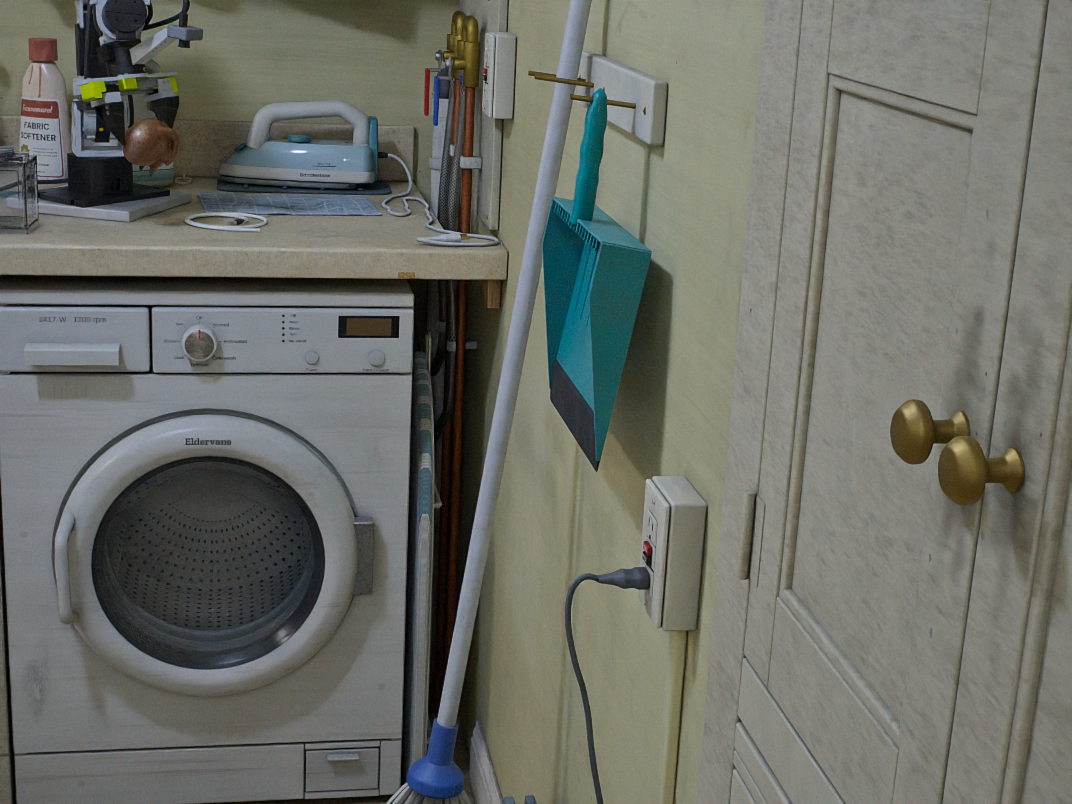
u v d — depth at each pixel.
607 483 1.759
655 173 1.554
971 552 0.843
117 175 2.540
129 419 2.384
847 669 1.022
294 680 2.549
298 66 2.891
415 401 2.547
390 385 2.441
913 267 0.933
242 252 2.319
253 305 2.369
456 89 2.638
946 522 0.871
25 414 2.355
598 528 1.804
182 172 2.889
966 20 0.846
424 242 2.394
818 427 1.086
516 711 2.338
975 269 0.836
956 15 0.858
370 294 2.395
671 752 1.475
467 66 2.499
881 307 0.979
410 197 2.771
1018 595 0.791
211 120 2.882
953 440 0.790
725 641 1.267
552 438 2.065
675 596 1.402
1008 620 0.801
